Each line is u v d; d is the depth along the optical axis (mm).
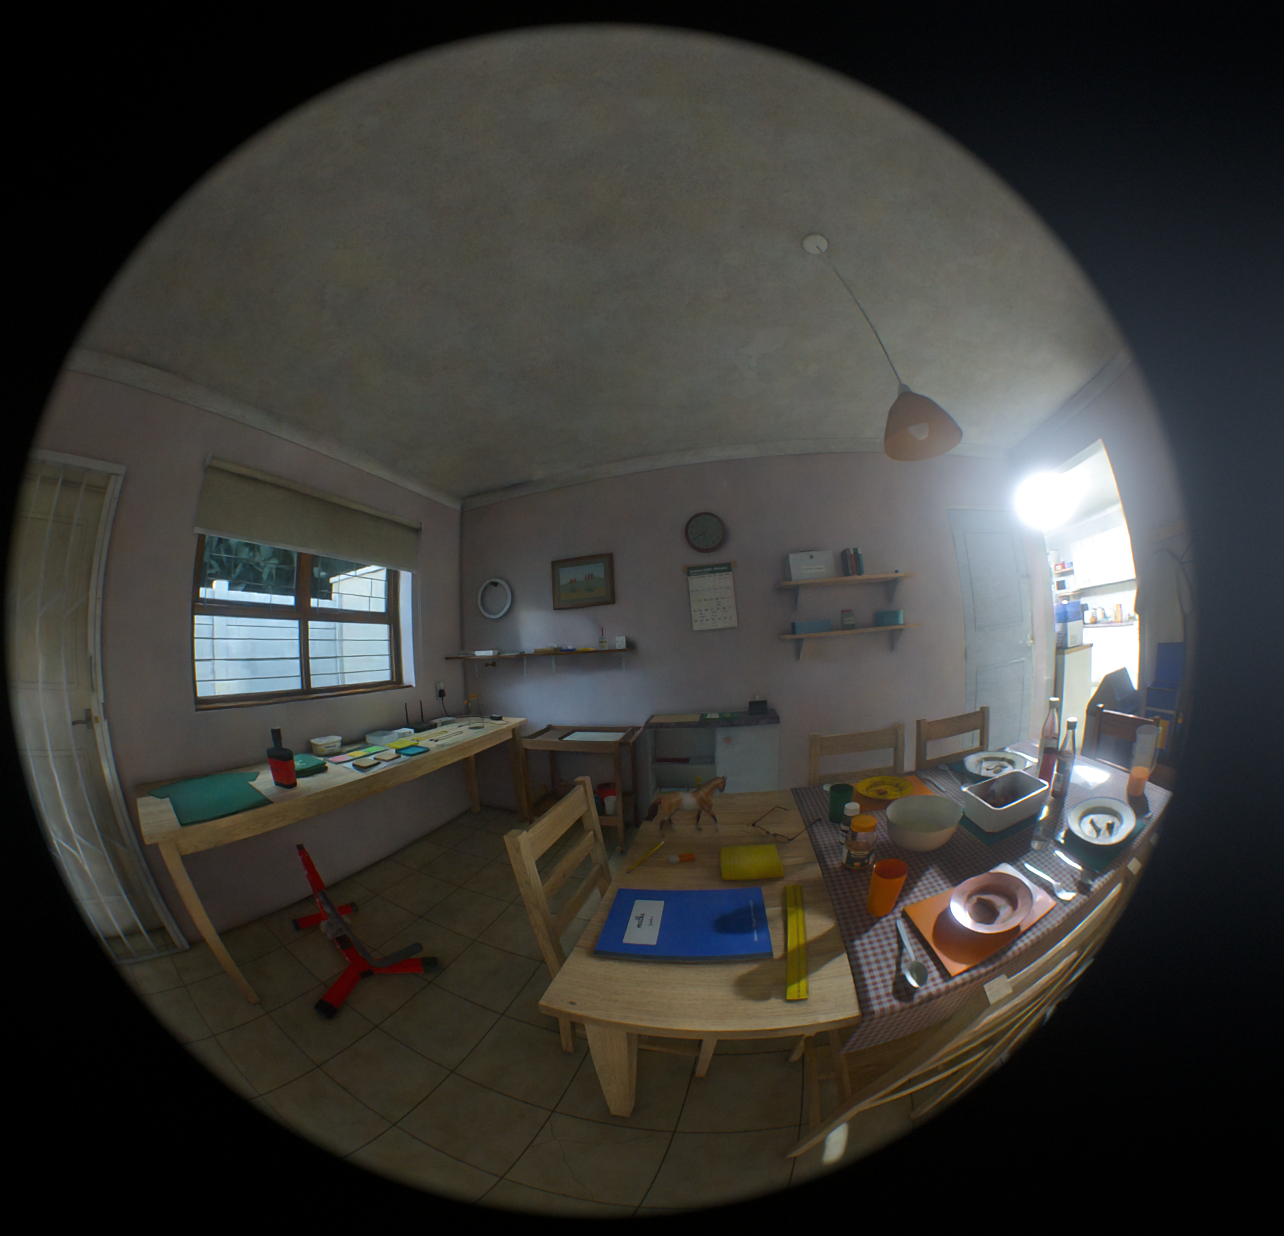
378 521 2051
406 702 2212
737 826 879
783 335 1144
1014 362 666
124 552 540
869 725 1907
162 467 670
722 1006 305
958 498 1701
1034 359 539
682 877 680
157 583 729
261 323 642
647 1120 288
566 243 750
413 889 1482
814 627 1901
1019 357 610
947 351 883
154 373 425
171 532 782
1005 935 151
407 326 993
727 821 918
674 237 723
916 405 515
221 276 314
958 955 191
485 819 2469
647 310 1084
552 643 2446
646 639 2391
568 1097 391
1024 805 378
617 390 1624
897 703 1850
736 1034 250
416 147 256
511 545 2734
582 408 1768
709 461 2292
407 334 1036
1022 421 1051
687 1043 596
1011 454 1446
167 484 719
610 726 2407
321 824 1412
